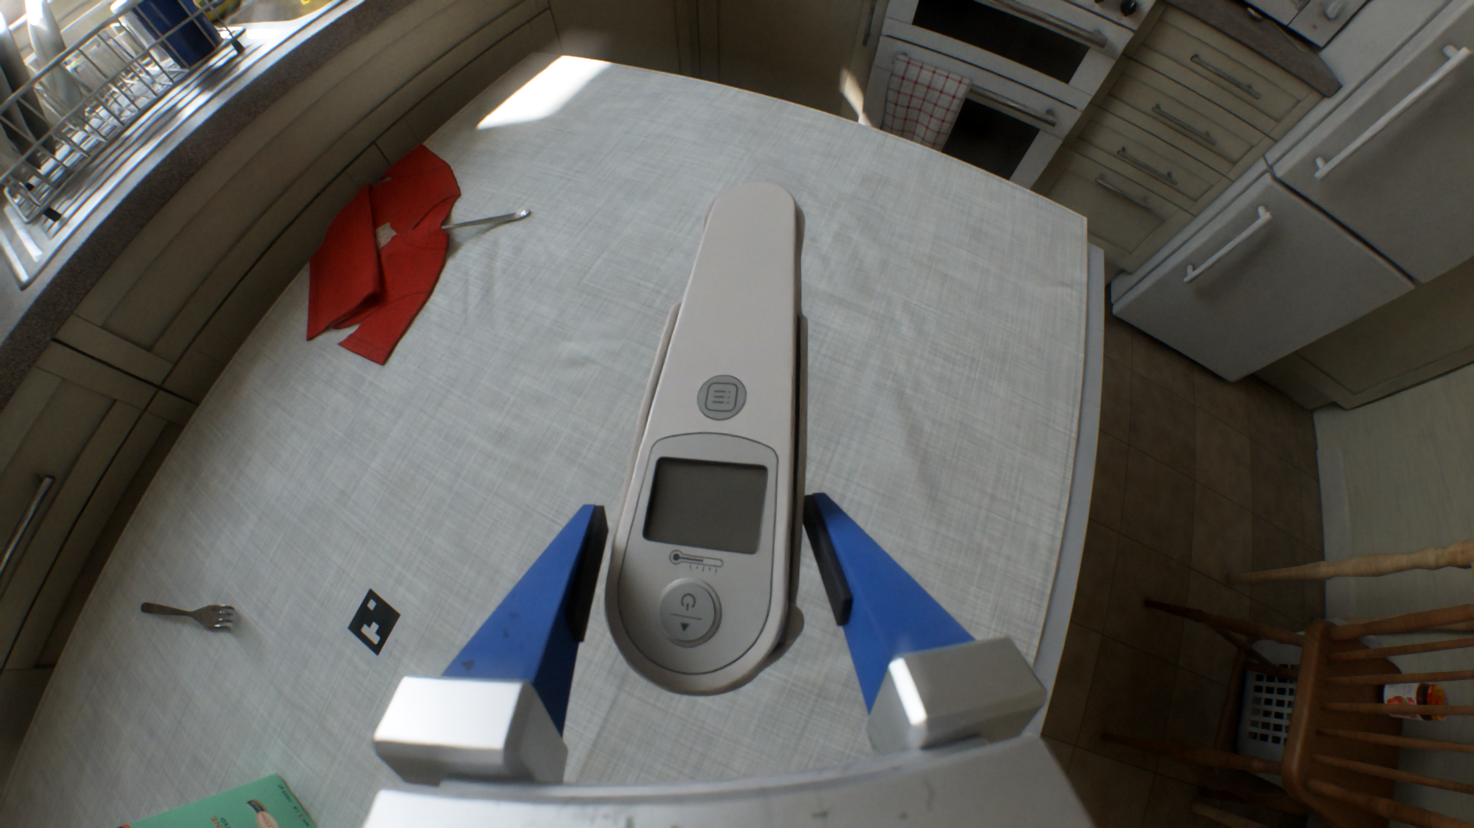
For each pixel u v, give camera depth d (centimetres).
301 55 40.1
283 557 34.8
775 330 10.5
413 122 61.8
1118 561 104.8
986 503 38.3
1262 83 63.7
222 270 44.3
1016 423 41.2
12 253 27.5
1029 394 42.4
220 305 46.0
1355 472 101.0
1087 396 42.8
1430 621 37.7
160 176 32.1
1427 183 48.7
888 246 48.9
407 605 34.0
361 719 30.2
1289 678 74.1
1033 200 53.5
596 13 85.7
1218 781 69.0
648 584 8.7
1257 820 75.7
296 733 29.2
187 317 41.9
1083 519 38.0
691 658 8.1
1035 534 37.2
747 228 12.0
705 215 12.8
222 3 46.8
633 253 47.9
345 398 41.1
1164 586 101.9
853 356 43.5
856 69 113.7
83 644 29.3
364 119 53.9
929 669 5.3
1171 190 95.8
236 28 40.1
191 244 39.7
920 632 6.2
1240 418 122.0
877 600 6.9
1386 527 85.7
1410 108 43.1
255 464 38.2
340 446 39.2
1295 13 55.5
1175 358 130.0
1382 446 93.4
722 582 8.5
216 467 37.8
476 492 37.9
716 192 51.6
